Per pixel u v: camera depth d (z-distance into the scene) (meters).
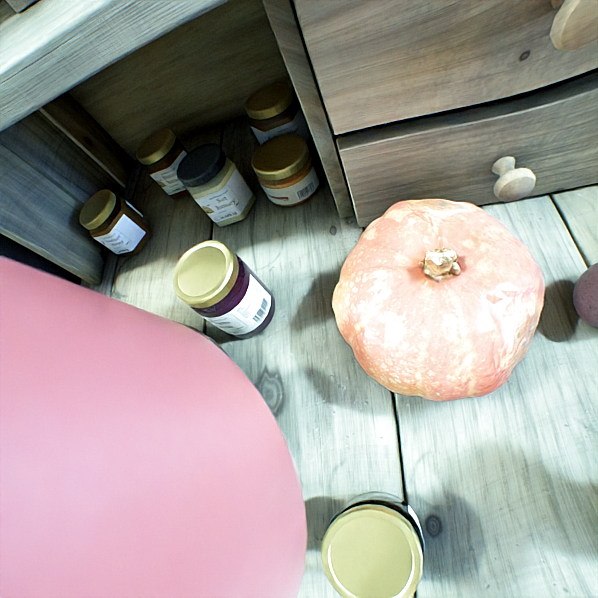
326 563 0.205
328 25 0.170
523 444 0.243
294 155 0.369
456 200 0.326
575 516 0.214
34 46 0.162
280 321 0.368
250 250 0.420
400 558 0.192
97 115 0.509
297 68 0.215
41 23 0.176
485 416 0.263
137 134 0.560
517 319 0.204
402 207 0.267
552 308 0.273
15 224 0.363
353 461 0.288
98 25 0.153
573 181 0.292
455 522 0.239
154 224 0.511
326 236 0.390
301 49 0.201
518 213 0.318
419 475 0.264
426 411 0.283
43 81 0.177
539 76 0.198
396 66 0.194
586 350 0.251
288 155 0.372
